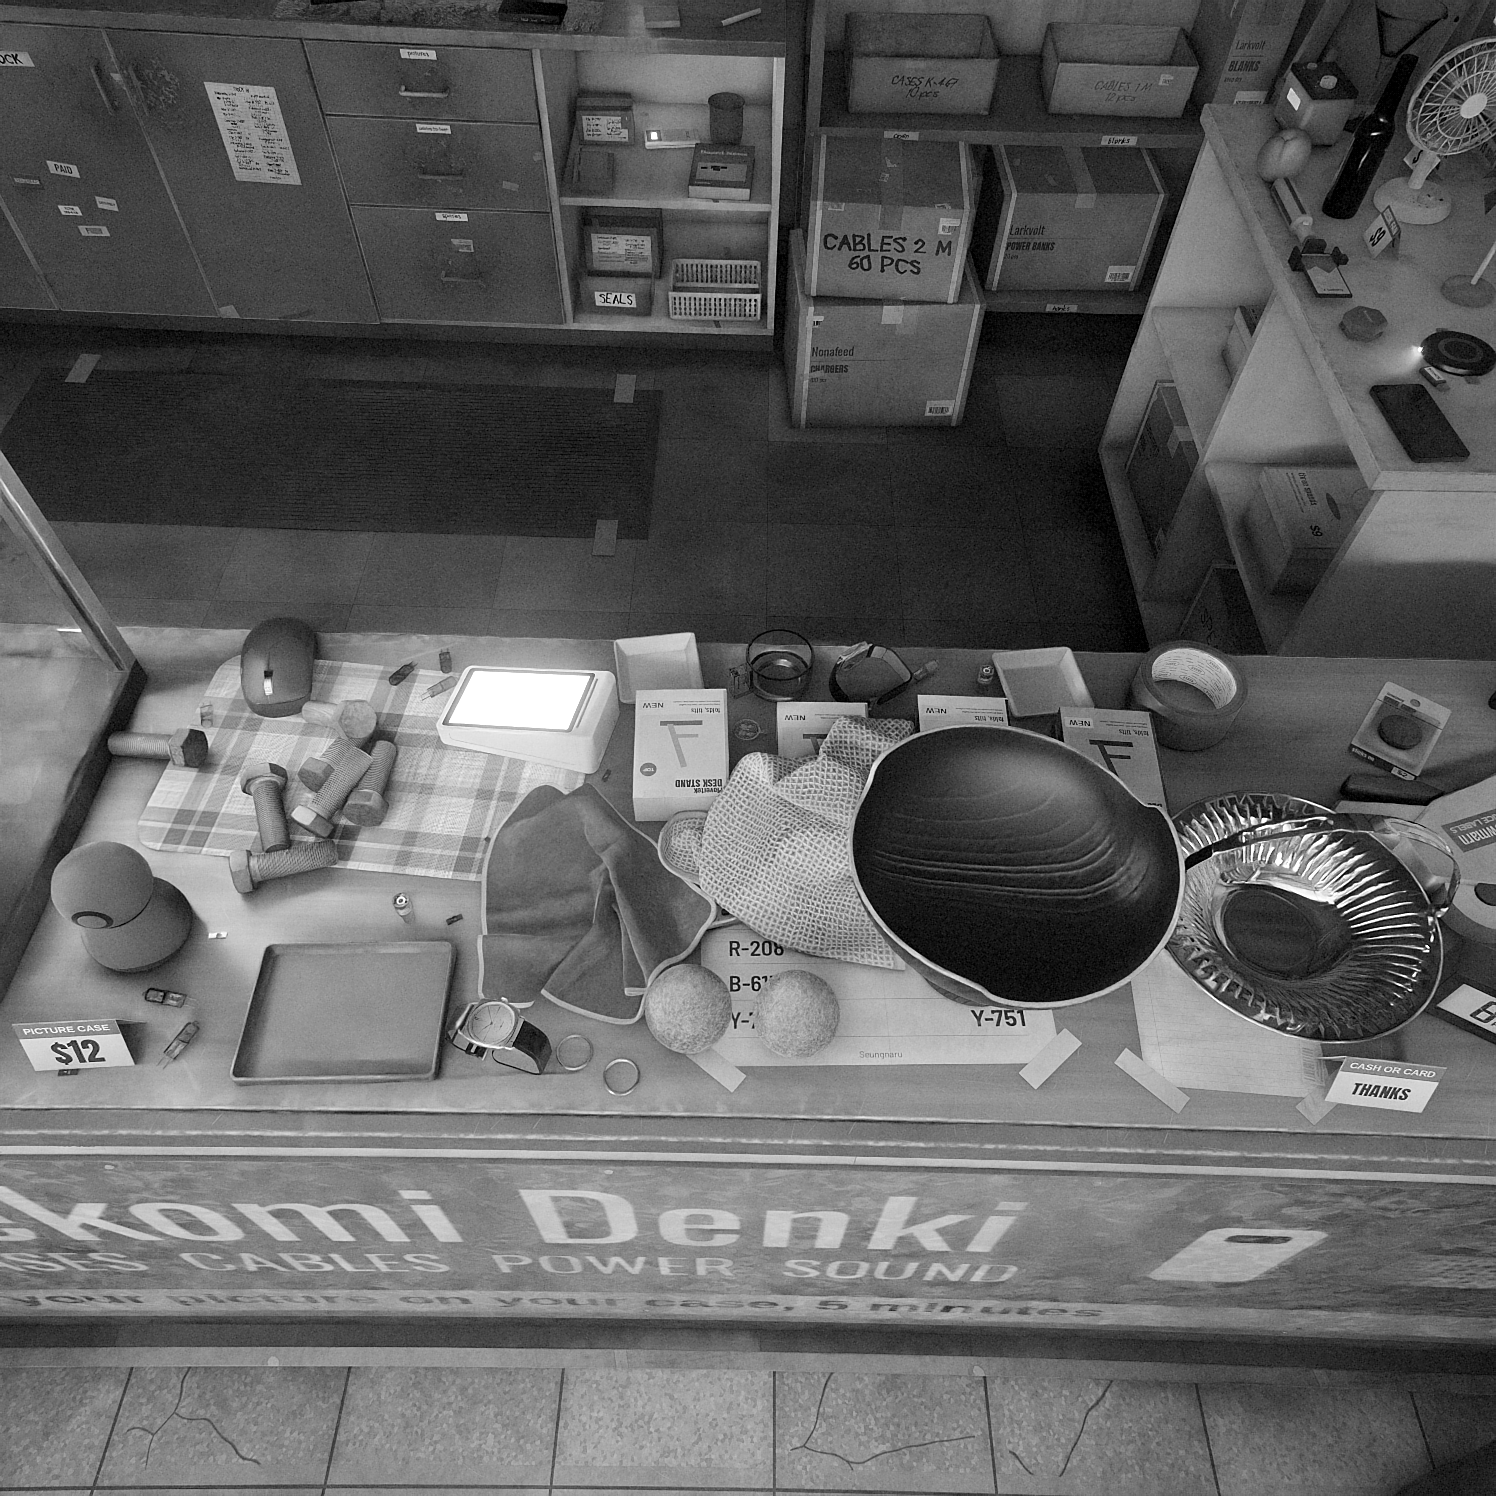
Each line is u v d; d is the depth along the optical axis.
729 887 0.986
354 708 1.055
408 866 1.021
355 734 1.059
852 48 2.650
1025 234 2.933
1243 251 2.306
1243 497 2.041
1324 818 0.814
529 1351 1.610
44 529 0.976
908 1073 0.918
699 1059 0.920
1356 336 1.652
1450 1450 1.573
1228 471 2.084
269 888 1.007
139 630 1.186
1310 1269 1.245
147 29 2.413
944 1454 1.550
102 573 2.507
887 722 1.088
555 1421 1.562
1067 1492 1.529
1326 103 1.940
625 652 1.173
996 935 0.884
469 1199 1.074
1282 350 1.911
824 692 1.158
